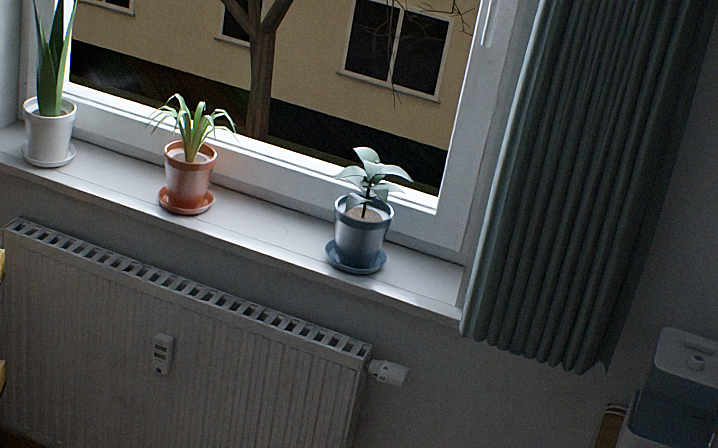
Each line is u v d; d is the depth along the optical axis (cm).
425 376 241.7
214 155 244.3
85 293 254.5
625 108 186.9
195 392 255.2
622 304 210.6
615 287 204.9
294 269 236.5
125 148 265.5
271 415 249.3
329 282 234.7
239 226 245.6
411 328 237.8
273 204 256.8
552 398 232.8
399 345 240.7
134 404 263.2
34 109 254.8
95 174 255.4
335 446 246.6
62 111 256.3
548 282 206.1
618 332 211.0
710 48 191.5
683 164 202.1
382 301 232.1
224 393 252.2
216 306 242.1
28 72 263.6
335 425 244.7
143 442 268.3
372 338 242.4
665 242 209.6
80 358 263.2
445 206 239.6
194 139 240.4
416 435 249.3
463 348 235.4
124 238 255.1
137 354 256.2
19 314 264.6
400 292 232.9
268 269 244.4
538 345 213.5
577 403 231.2
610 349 213.9
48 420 277.4
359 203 227.6
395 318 238.2
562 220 200.5
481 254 208.9
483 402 239.3
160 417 261.9
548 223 201.3
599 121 190.1
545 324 211.5
